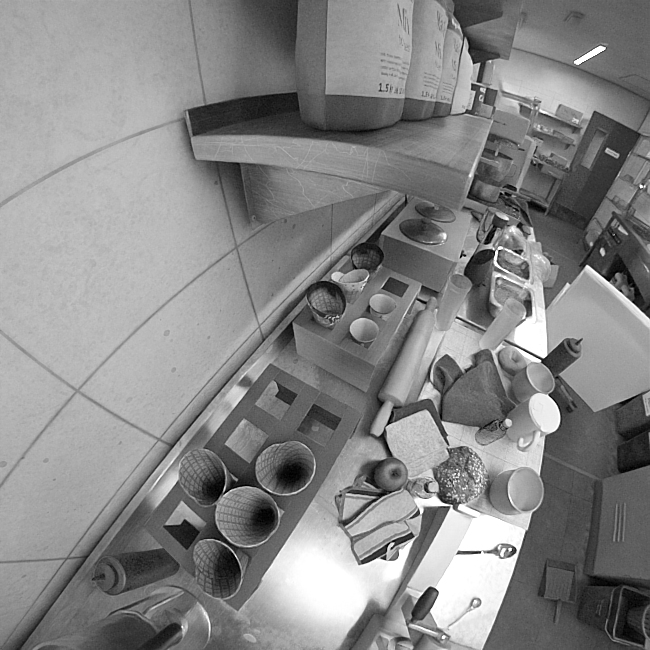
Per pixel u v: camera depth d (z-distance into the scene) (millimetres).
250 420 382
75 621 192
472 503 389
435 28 168
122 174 178
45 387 177
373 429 456
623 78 1329
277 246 466
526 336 642
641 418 1014
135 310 261
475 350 609
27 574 150
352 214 695
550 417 380
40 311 156
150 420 344
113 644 112
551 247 2763
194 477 308
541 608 659
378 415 472
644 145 1448
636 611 393
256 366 524
